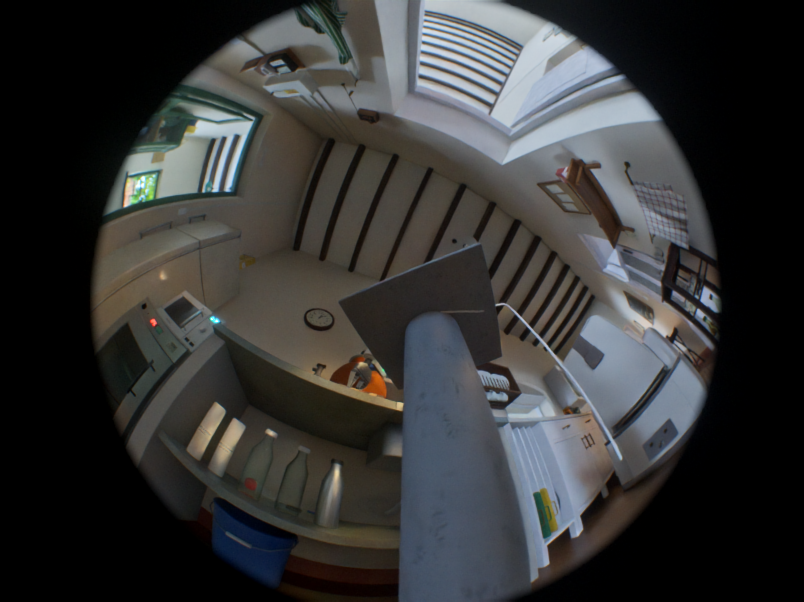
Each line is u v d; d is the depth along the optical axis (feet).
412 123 3.483
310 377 1.648
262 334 3.612
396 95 2.462
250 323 3.638
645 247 1.472
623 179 0.946
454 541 0.164
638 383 1.145
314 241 8.938
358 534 0.640
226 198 3.260
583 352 2.750
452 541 0.166
